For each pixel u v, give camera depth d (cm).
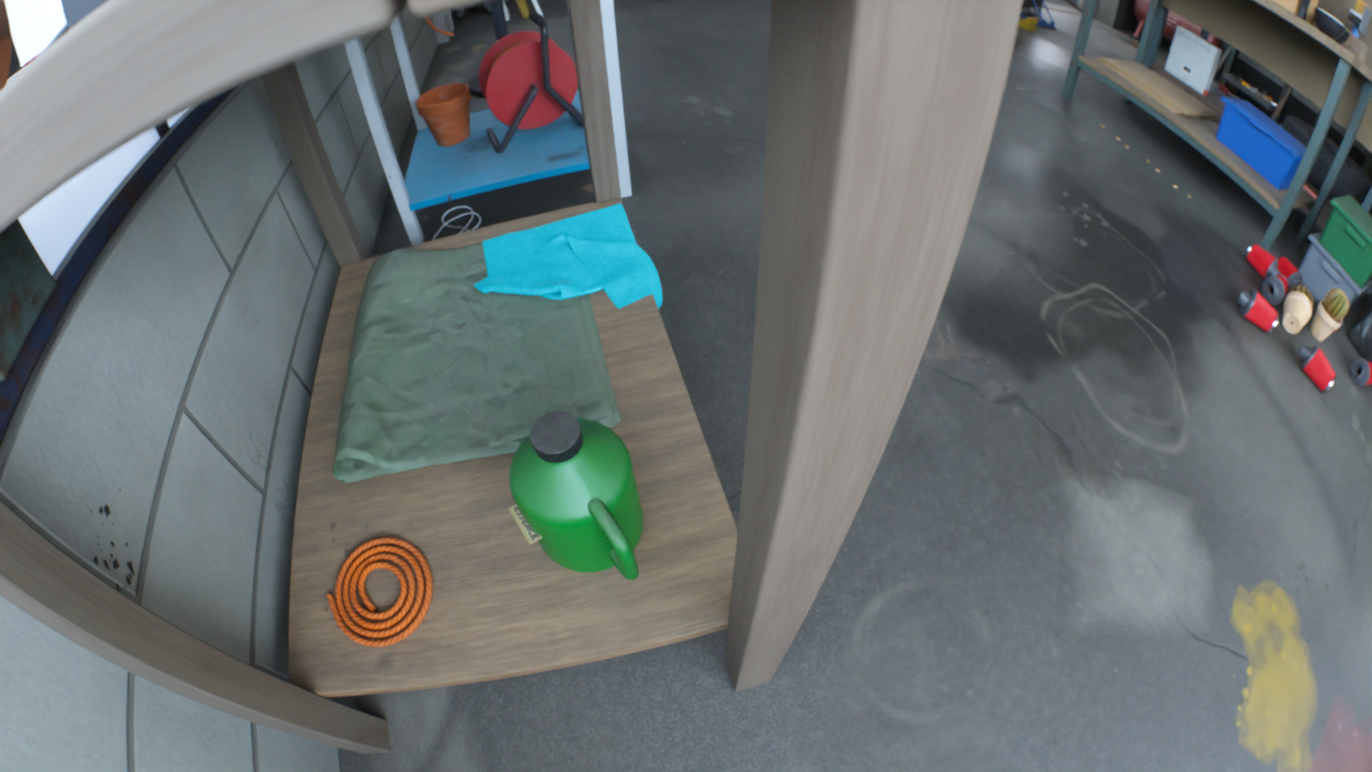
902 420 95.3
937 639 70.1
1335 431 82.9
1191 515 77.0
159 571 38.3
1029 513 81.8
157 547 39.2
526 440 56.5
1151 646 63.3
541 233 101.8
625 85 193.4
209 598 45.3
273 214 80.2
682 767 60.8
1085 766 53.5
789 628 46.1
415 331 85.9
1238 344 104.3
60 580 19.7
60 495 26.9
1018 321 110.5
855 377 20.2
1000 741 58.9
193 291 55.0
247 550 56.3
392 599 58.2
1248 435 86.4
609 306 89.3
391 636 55.1
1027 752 57.0
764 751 61.9
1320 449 80.5
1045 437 91.2
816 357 18.7
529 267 95.1
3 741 10.2
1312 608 57.6
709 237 129.7
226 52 6.8
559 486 51.4
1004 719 60.9
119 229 40.7
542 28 118.1
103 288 37.0
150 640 27.3
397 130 168.8
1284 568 65.1
